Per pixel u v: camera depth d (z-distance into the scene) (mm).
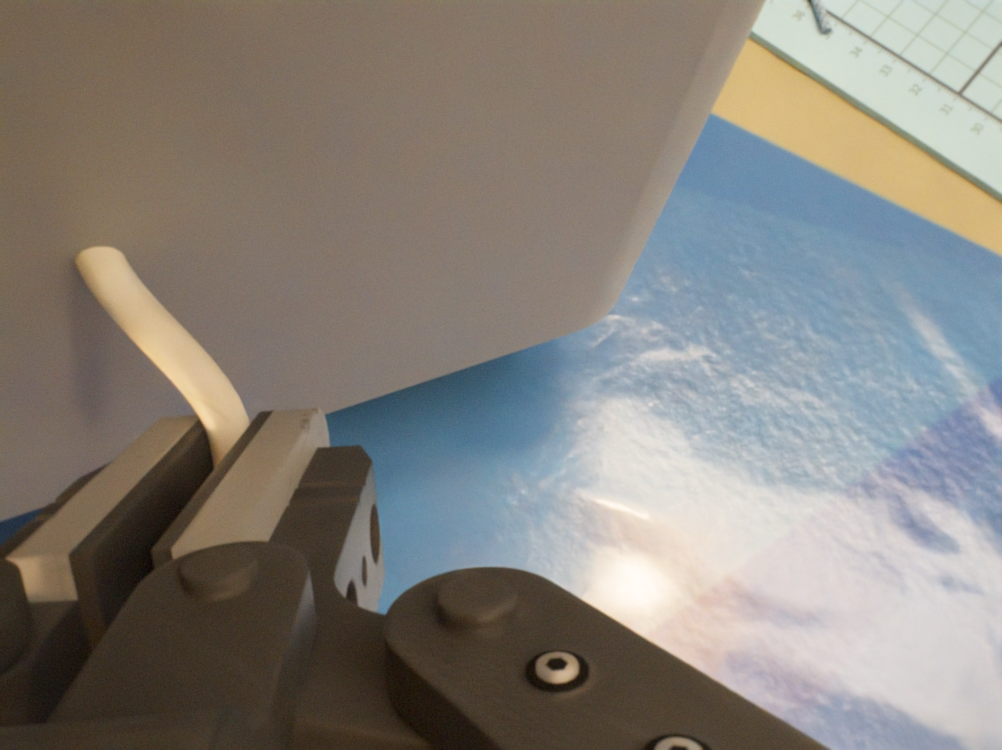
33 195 77
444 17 73
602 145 104
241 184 86
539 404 217
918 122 240
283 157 84
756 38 252
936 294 226
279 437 90
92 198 80
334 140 84
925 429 214
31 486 149
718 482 210
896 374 219
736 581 202
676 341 222
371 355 145
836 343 222
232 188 86
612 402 217
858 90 244
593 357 221
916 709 193
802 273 228
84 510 75
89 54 64
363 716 53
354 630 62
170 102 72
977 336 222
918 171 238
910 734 191
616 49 86
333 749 53
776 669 196
